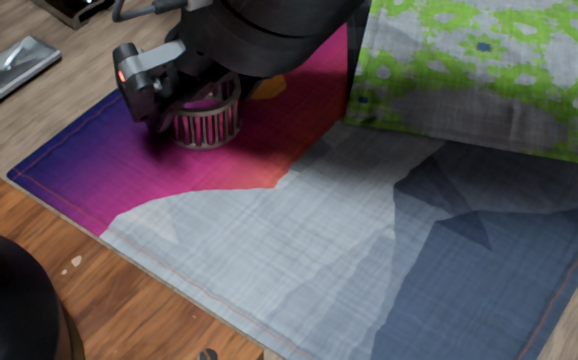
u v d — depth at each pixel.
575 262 0.450
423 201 0.479
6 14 0.598
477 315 0.425
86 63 0.562
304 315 0.423
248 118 0.524
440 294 0.433
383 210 0.473
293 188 0.483
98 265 0.417
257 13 0.335
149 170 0.491
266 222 0.465
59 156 0.498
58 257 0.420
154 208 0.470
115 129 0.515
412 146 0.510
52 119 0.523
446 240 0.459
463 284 0.438
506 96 0.538
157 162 0.496
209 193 0.479
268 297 0.430
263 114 0.527
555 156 0.504
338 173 0.493
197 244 0.453
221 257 0.447
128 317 0.396
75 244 0.426
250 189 0.482
